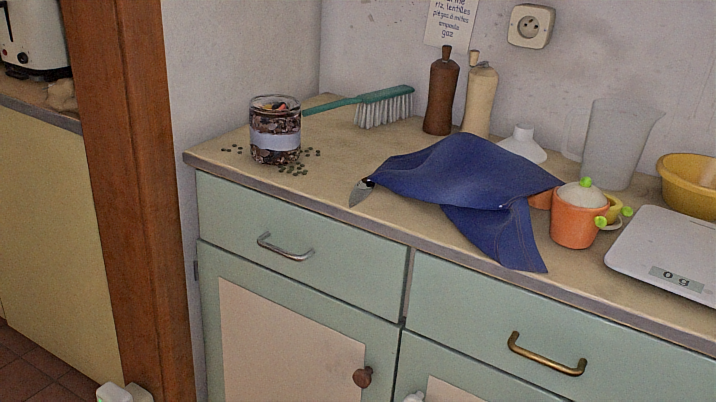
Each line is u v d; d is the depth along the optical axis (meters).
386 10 1.192
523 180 0.839
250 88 1.144
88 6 0.862
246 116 1.159
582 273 0.750
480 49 1.120
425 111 1.232
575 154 1.101
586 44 1.019
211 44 1.020
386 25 1.204
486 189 0.818
